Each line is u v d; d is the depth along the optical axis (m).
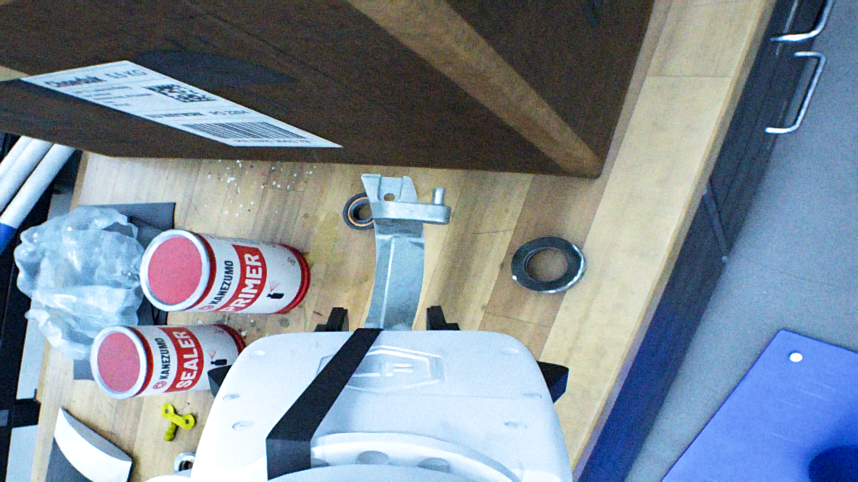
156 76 0.243
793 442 0.964
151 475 0.566
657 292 0.317
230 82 0.238
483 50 0.176
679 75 0.292
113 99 0.302
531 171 0.330
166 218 0.538
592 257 0.323
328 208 0.430
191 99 0.278
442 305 0.378
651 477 1.113
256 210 0.472
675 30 0.291
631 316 0.312
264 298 0.414
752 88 0.469
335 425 0.140
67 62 0.240
